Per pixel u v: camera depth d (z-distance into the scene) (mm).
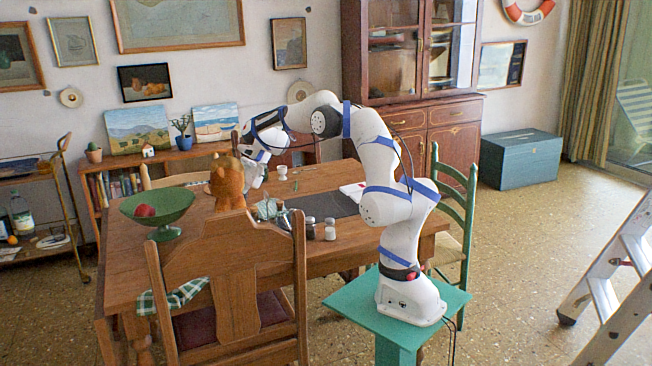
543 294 2535
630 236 2033
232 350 1533
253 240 1377
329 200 1963
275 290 1890
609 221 3286
